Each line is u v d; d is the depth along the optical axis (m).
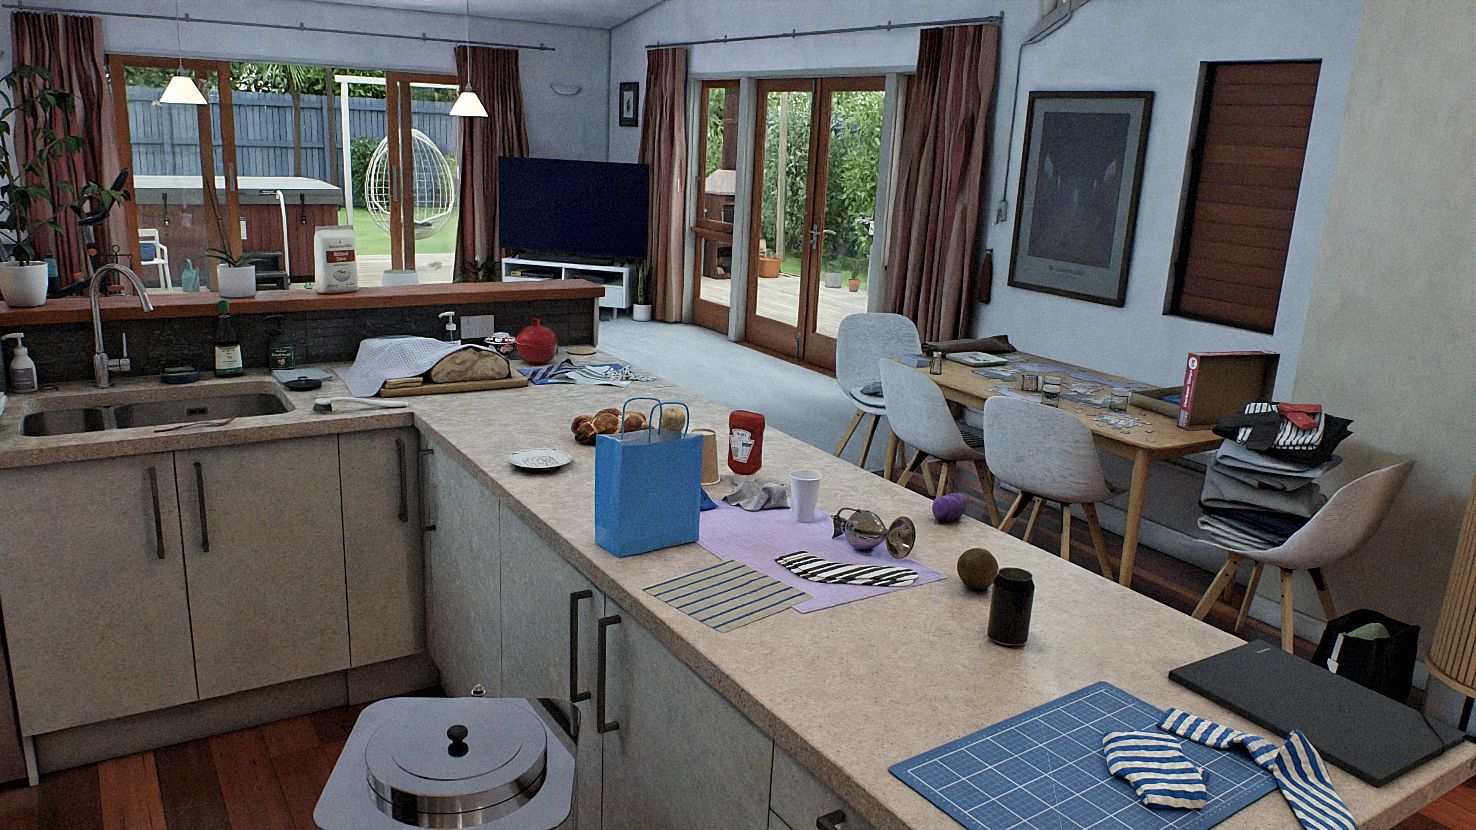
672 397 3.181
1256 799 1.320
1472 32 3.168
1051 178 5.780
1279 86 4.740
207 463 2.658
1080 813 1.276
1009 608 1.679
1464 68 3.198
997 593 1.690
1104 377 4.514
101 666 2.640
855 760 1.371
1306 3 4.521
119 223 8.108
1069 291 5.743
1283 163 4.771
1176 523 4.531
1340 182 3.556
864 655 1.652
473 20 9.328
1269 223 4.858
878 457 5.773
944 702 1.524
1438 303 3.335
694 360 7.969
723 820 1.675
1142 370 5.433
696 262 9.320
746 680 1.559
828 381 7.504
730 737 1.628
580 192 9.455
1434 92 3.277
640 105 9.684
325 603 2.916
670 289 9.273
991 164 6.160
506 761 1.673
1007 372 4.505
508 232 9.729
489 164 9.569
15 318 2.872
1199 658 1.693
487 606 2.583
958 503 2.234
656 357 8.007
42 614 2.537
